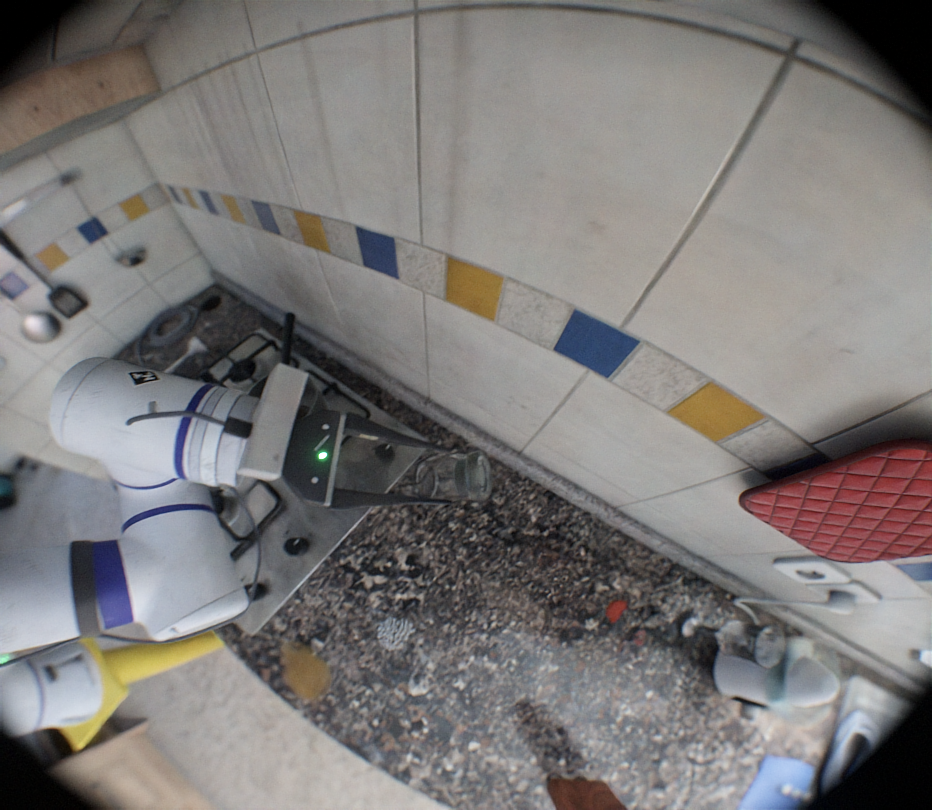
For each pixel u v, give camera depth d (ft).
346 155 0.728
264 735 2.364
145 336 2.372
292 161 0.853
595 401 0.994
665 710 0.979
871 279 0.262
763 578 1.092
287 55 0.486
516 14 0.270
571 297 0.738
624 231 0.521
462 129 0.516
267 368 2.130
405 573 1.460
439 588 1.422
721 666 1.023
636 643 1.222
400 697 1.091
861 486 0.406
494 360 1.168
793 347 0.442
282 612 1.294
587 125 0.391
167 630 0.512
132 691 2.319
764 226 0.342
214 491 1.546
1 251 1.003
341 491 0.869
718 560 1.256
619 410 0.951
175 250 2.268
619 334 0.732
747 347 0.519
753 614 1.206
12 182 0.833
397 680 1.142
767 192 0.302
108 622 0.435
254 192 1.139
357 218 0.945
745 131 0.258
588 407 1.042
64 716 0.584
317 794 1.931
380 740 0.948
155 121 1.021
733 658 0.996
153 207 1.843
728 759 0.725
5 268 1.082
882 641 0.671
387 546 1.535
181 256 2.357
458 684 1.139
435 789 0.796
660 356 0.697
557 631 1.290
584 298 0.715
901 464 0.310
